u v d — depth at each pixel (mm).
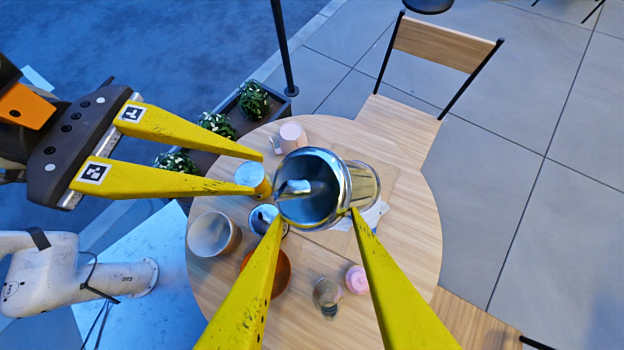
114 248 734
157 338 626
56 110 172
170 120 195
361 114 1025
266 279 131
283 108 1115
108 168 168
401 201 568
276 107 1178
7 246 411
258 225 433
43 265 432
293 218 173
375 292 116
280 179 181
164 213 774
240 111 1113
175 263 705
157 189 170
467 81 805
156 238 740
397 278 120
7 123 151
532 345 626
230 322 107
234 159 644
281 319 478
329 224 160
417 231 536
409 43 810
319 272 511
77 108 179
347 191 157
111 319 651
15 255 428
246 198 594
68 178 163
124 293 605
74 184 160
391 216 554
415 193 574
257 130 681
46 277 428
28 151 159
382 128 988
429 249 518
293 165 174
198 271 526
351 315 474
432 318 99
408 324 98
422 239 528
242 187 185
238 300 118
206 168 1051
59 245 461
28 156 160
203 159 1070
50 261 441
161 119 194
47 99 168
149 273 673
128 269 608
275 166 628
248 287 125
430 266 504
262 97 1048
